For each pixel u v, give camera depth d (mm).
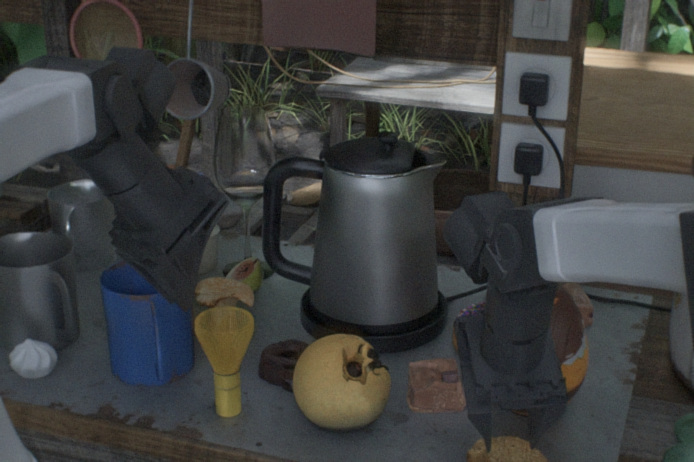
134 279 1243
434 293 1300
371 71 3445
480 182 3623
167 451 1118
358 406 1077
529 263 839
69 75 836
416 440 1108
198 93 1461
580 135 1683
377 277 1244
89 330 1317
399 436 1114
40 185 3891
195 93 1463
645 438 1115
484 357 975
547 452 1089
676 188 1632
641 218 722
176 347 1193
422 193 1241
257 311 1364
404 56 1487
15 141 773
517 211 842
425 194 1247
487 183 3608
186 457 1112
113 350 1198
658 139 1666
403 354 1267
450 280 1446
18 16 1671
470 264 935
